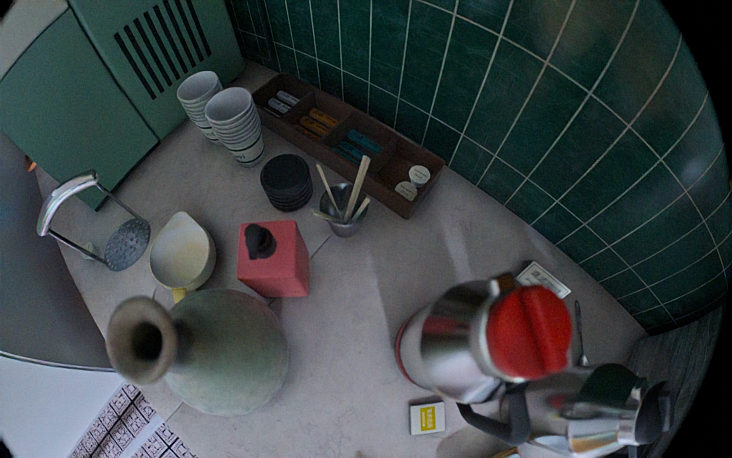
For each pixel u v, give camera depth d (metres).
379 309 0.477
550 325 0.159
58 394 0.389
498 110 0.390
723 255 0.149
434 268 0.498
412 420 0.399
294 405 0.424
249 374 0.295
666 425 0.104
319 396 0.428
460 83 0.402
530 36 0.267
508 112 0.380
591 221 0.391
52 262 0.605
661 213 0.263
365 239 0.524
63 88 0.346
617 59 0.198
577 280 0.469
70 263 0.531
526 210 0.497
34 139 0.343
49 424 0.377
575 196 0.388
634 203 0.300
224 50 0.599
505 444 0.372
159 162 0.616
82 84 0.377
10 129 0.282
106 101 0.443
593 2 0.171
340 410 0.419
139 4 0.367
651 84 0.177
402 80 0.476
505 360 0.171
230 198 0.568
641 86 0.192
